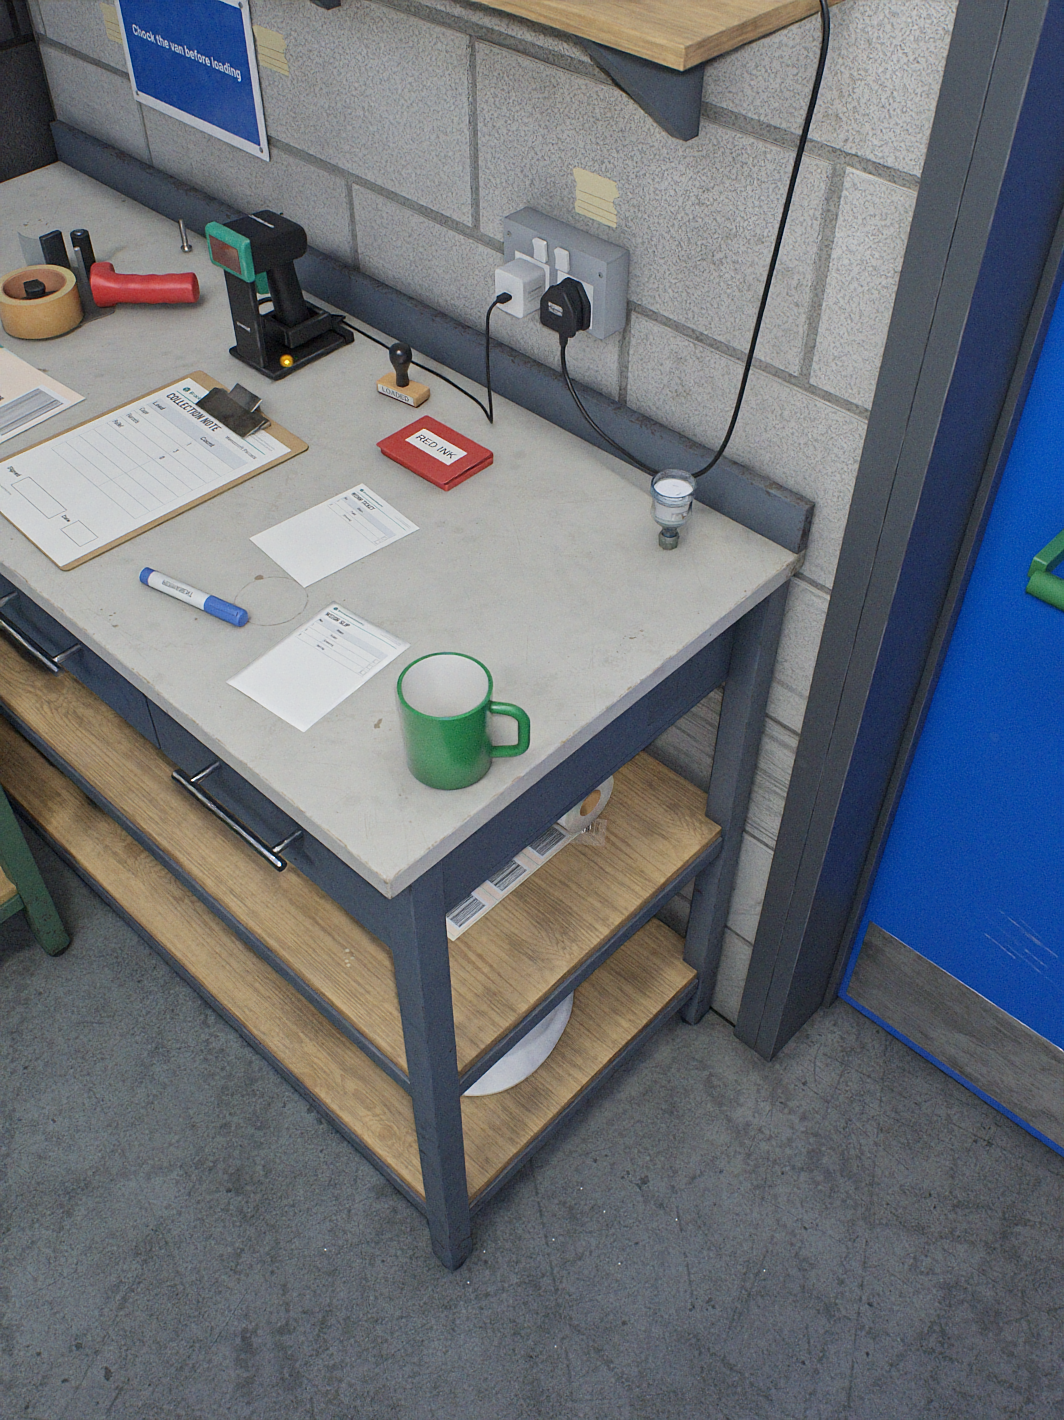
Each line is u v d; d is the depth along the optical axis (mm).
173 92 1769
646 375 1439
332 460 1505
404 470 1492
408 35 1412
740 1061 2033
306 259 1726
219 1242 1840
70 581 1361
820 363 1264
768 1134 1951
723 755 1626
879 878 1870
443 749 1123
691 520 1430
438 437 1510
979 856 1701
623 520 1430
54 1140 1943
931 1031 1976
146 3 1703
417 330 1641
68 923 2209
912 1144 1939
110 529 1414
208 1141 1943
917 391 1189
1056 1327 1759
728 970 1994
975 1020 1887
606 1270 1814
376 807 1154
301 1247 1836
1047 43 965
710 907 1837
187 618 1322
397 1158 1759
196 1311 1775
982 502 1373
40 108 2009
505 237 1421
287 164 1687
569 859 1677
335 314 1719
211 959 1973
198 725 1224
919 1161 1921
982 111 1010
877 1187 1894
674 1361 1732
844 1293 1791
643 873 1662
